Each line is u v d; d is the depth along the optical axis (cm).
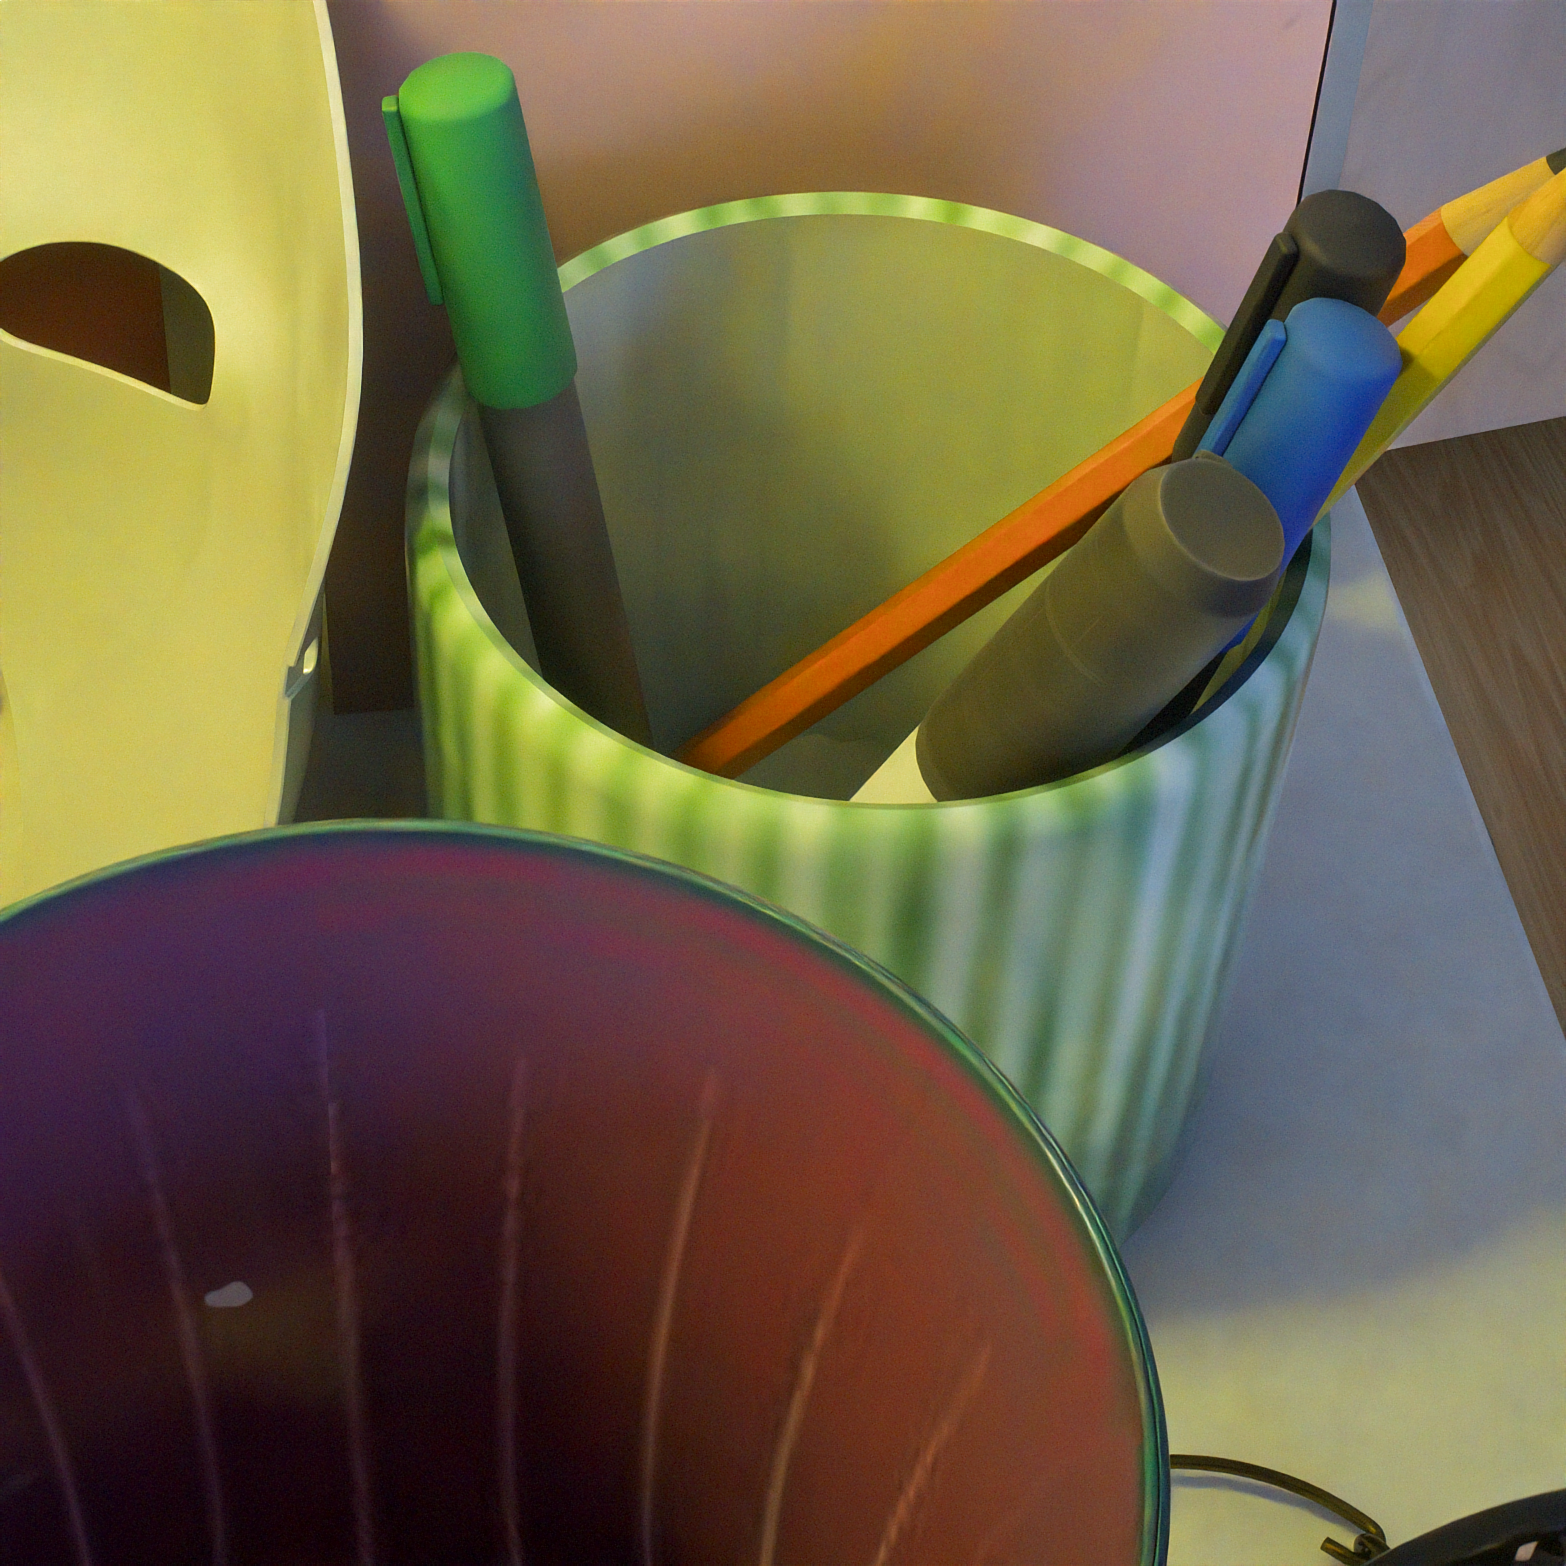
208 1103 22.8
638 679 42.5
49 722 47.2
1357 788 49.1
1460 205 37.4
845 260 42.8
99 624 46.7
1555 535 167.1
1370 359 34.3
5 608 48.0
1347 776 49.3
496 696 36.5
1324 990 46.5
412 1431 25.1
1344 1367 42.2
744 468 45.0
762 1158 22.3
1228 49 43.5
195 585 45.3
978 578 41.5
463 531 40.9
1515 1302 42.8
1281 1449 41.3
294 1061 22.8
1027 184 44.6
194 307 49.2
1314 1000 46.3
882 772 38.2
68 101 44.9
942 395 44.0
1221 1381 42.0
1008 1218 20.7
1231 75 43.8
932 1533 21.5
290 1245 23.6
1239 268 46.1
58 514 46.8
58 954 21.9
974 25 42.8
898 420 44.5
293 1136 23.1
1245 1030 46.0
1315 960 46.8
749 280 42.8
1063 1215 20.3
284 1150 23.2
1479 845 48.4
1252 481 35.2
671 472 44.6
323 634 51.0
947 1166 21.2
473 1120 23.1
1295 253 35.3
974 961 36.5
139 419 45.0
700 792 35.3
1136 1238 43.5
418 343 45.2
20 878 47.5
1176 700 37.3
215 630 44.9
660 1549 25.4
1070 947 36.9
